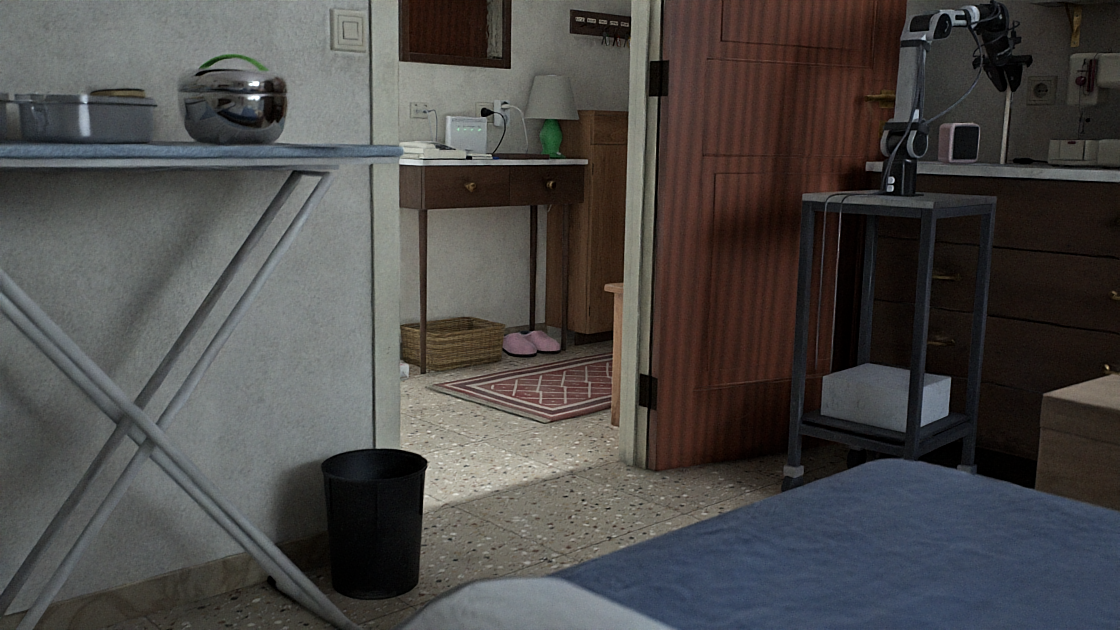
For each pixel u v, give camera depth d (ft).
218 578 6.947
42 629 6.236
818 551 3.377
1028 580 3.197
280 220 6.944
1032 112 10.132
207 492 5.712
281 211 6.941
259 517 7.132
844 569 3.246
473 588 2.635
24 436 6.061
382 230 7.433
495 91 14.599
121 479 5.497
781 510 3.708
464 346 13.630
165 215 6.433
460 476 9.421
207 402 6.774
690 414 9.664
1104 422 4.398
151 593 6.653
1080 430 4.476
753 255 9.736
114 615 6.514
